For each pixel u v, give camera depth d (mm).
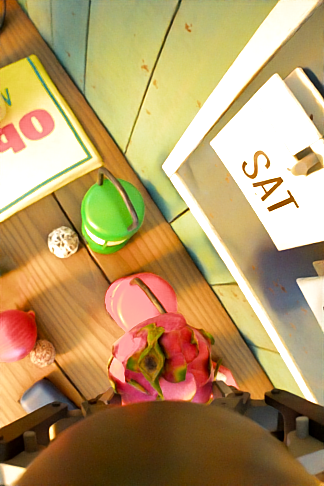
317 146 122
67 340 409
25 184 418
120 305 293
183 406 57
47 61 457
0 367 374
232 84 177
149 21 228
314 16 108
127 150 453
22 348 334
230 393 138
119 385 161
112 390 164
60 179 434
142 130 371
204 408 57
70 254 418
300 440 86
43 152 432
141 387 144
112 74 346
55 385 386
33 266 410
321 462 74
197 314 470
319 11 104
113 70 338
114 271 443
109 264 442
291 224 167
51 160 434
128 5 233
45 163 431
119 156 470
